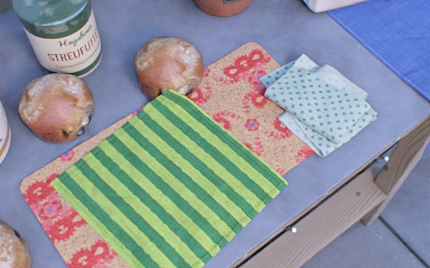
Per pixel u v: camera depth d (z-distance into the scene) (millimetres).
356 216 1395
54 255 687
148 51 772
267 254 1346
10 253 637
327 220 1389
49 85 735
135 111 788
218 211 712
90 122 781
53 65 785
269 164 747
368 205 1409
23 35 858
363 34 860
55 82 739
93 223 703
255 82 813
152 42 779
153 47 771
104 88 810
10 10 883
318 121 752
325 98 772
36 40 744
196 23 871
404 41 854
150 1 894
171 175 737
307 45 851
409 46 849
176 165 744
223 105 793
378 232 1605
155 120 779
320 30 865
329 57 839
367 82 817
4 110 791
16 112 789
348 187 1434
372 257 1569
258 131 772
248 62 831
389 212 1636
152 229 700
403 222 1621
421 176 1694
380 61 836
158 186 729
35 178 735
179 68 761
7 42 851
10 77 819
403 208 1642
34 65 830
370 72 826
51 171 741
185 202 718
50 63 782
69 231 699
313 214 1397
